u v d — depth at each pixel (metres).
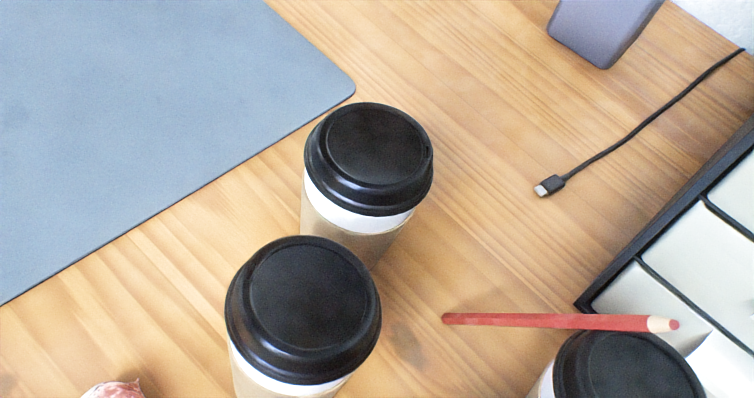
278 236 0.426
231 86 0.481
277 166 0.456
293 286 0.291
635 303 0.412
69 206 0.403
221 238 0.416
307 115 0.482
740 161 0.331
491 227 0.467
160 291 0.389
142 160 0.431
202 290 0.395
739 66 0.629
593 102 0.562
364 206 0.332
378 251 0.380
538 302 0.442
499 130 0.521
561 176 0.502
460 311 0.425
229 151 0.450
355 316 0.291
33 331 0.363
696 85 0.602
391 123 0.355
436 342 0.410
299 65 0.508
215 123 0.460
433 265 0.440
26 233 0.389
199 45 0.496
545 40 0.593
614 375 0.302
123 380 0.359
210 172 0.438
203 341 0.379
